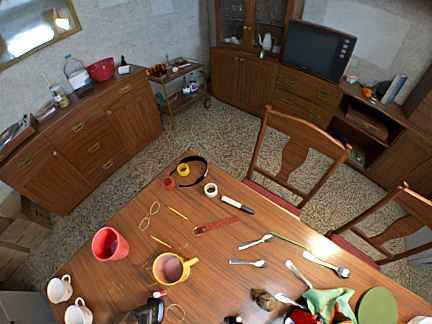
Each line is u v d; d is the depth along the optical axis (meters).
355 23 0.926
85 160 1.208
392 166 1.130
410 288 0.736
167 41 1.632
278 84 1.516
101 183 1.525
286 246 0.488
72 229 1.214
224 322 0.354
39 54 0.747
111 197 1.434
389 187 1.255
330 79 1.133
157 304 0.365
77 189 1.248
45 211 1.255
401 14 0.624
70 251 1.086
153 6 1.232
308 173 1.540
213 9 1.683
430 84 0.651
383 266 0.914
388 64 0.945
